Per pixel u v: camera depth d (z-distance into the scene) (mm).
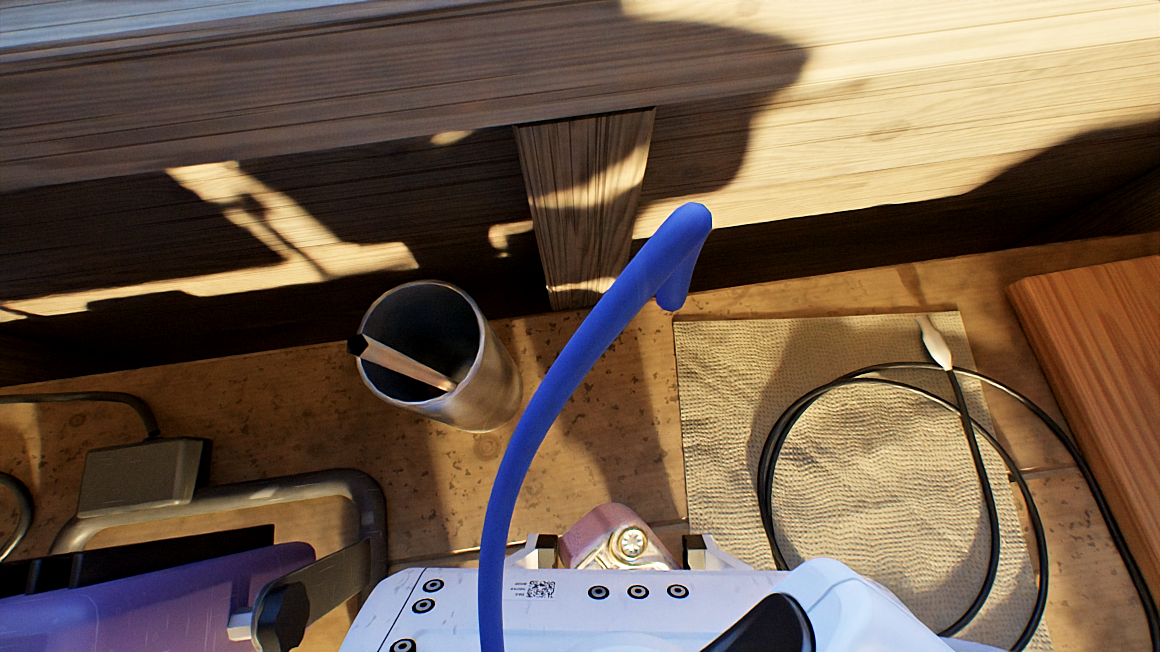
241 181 227
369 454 293
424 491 285
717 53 134
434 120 143
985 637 255
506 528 86
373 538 266
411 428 297
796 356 303
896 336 305
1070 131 283
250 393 306
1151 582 255
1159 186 340
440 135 216
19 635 123
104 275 292
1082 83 242
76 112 124
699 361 303
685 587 190
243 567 183
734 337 307
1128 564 261
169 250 273
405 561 276
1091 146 303
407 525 280
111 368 419
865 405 292
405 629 172
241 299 346
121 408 305
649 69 136
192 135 136
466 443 293
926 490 277
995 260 319
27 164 138
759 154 262
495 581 91
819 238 382
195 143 139
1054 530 270
